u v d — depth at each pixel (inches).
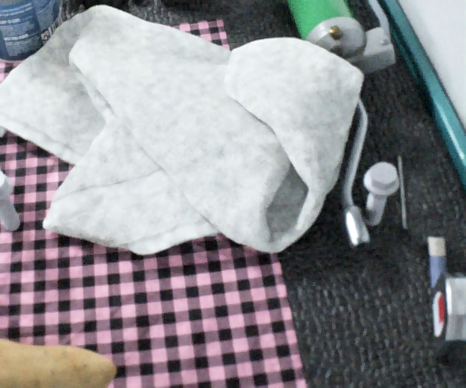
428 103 23.67
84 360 16.68
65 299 19.78
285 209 20.71
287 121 20.58
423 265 19.19
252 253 20.27
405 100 24.01
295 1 26.08
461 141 21.57
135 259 20.57
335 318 18.40
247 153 20.61
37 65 26.32
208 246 20.63
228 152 20.77
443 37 23.20
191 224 20.35
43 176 23.28
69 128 24.18
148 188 21.48
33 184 23.07
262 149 20.66
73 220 20.98
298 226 19.66
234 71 22.91
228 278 19.75
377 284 18.98
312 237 20.46
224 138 21.05
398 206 20.84
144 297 19.59
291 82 21.85
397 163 22.05
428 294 18.48
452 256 19.25
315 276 19.47
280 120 20.69
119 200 21.33
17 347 16.92
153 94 22.71
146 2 29.60
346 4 25.08
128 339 18.65
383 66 23.66
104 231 20.69
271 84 21.68
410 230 20.14
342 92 21.88
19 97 25.08
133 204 21.21
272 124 20.90
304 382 17.10
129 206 21.17
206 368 17.77
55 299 19.81
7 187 20.38
